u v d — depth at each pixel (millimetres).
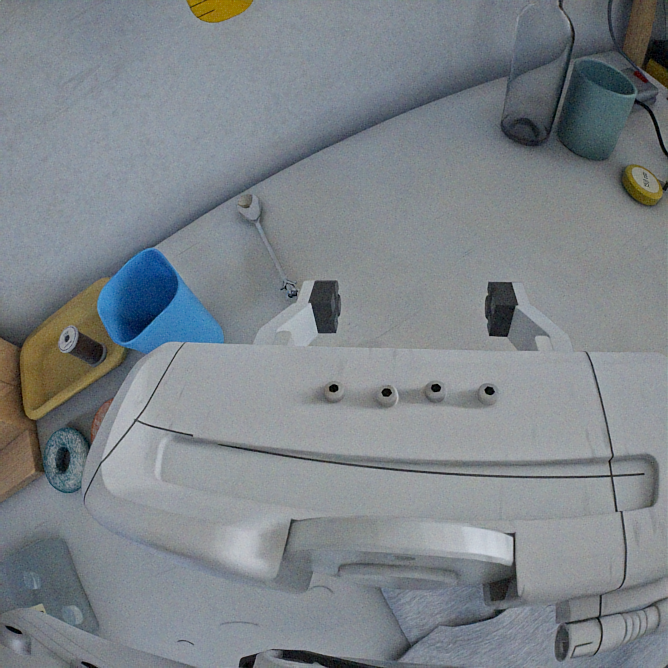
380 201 351
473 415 95
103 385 327
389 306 306
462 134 372
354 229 343
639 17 330
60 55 186
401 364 110
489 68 410
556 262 295
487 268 304
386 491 87
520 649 179
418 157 367
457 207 334
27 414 300
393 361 112
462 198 337
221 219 379
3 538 279
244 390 112
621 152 331
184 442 105
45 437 317
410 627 205
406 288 310
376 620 216
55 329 346
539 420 90
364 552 66
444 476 87
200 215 407
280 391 110
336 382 106
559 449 83
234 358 122
